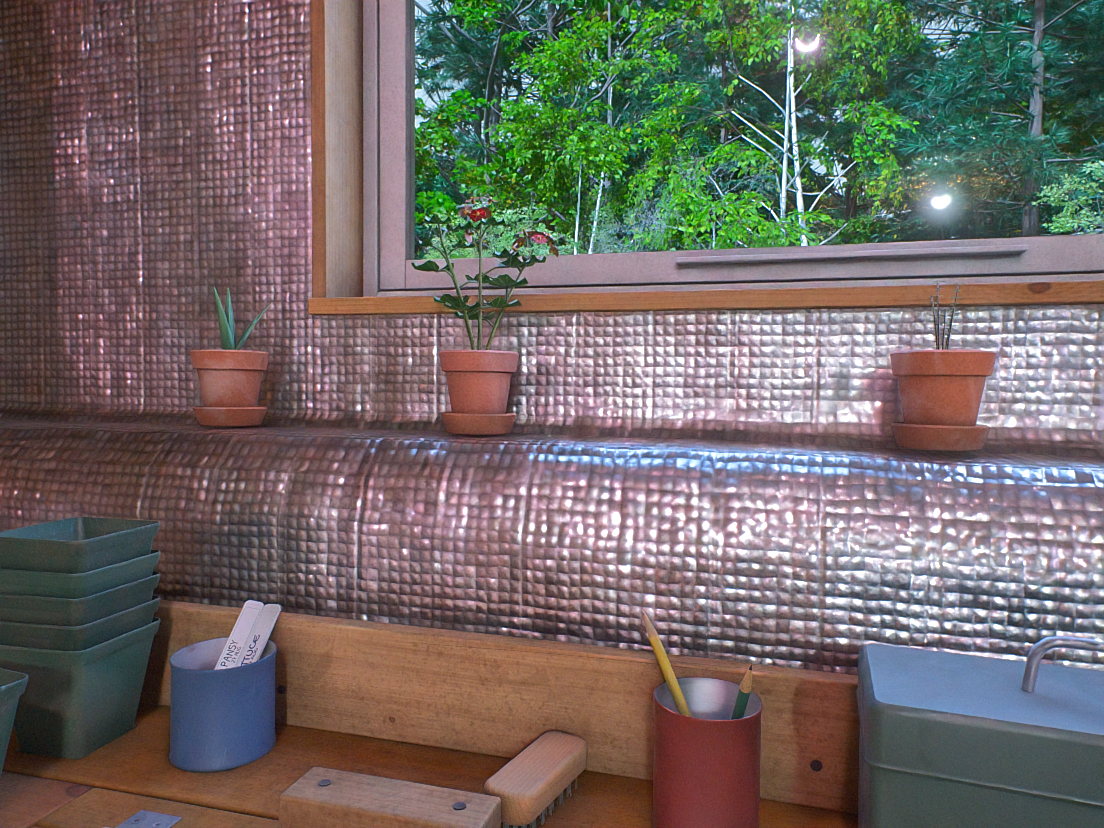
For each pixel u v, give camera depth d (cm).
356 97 88.9
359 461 68.8
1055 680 41.8
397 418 82.3
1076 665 52.0
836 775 52.2
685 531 58.8
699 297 71.9
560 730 57.6
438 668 60.2
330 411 84.9
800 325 71.1
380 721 61.7
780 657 56.9
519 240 74.0
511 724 58.6
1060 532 52.7
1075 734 35.6
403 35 88.9
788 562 56.5
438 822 43.7
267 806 52.1
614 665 56.2
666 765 48.3
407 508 65.6
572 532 61.2
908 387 61.4
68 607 56.5
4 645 57.8
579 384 76.9
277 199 85.8
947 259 74.1
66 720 58.0
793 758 53.0
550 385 77.8
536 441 67.4
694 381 73.8
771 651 57.0
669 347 74.4
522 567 62.4
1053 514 53.1
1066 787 35.5
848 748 52.0
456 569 64.1
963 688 40.4
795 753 52.9
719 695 53.0
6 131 96.3
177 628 66.9
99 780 55.5
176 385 90.5
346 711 62.6
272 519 68.8
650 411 75.0
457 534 63.9
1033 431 66.4
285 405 86.5
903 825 38.0
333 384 84.7
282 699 64.2
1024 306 66.2
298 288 85.4
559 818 51.0
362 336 83.4
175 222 89.7
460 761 58.5
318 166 83.5
